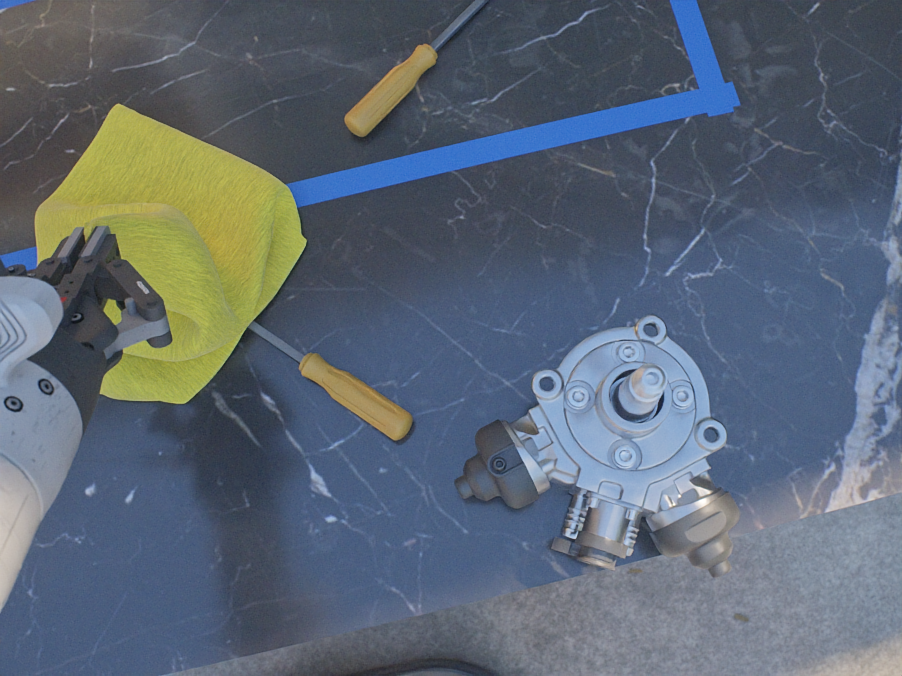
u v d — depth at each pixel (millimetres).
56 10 726
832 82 693
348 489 634
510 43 707
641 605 1305
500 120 692
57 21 724
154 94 706
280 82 705
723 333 651
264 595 620
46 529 633
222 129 697
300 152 691
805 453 631
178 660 611
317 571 622
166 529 631
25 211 687
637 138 686
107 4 725
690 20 707
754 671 1280
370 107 674
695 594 1306
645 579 1312
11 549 362
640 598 1307
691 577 1311
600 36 706
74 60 715
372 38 711
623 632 1297
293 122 697
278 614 617
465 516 628
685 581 1310
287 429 644
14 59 717
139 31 719
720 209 672
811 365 644
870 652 1280
